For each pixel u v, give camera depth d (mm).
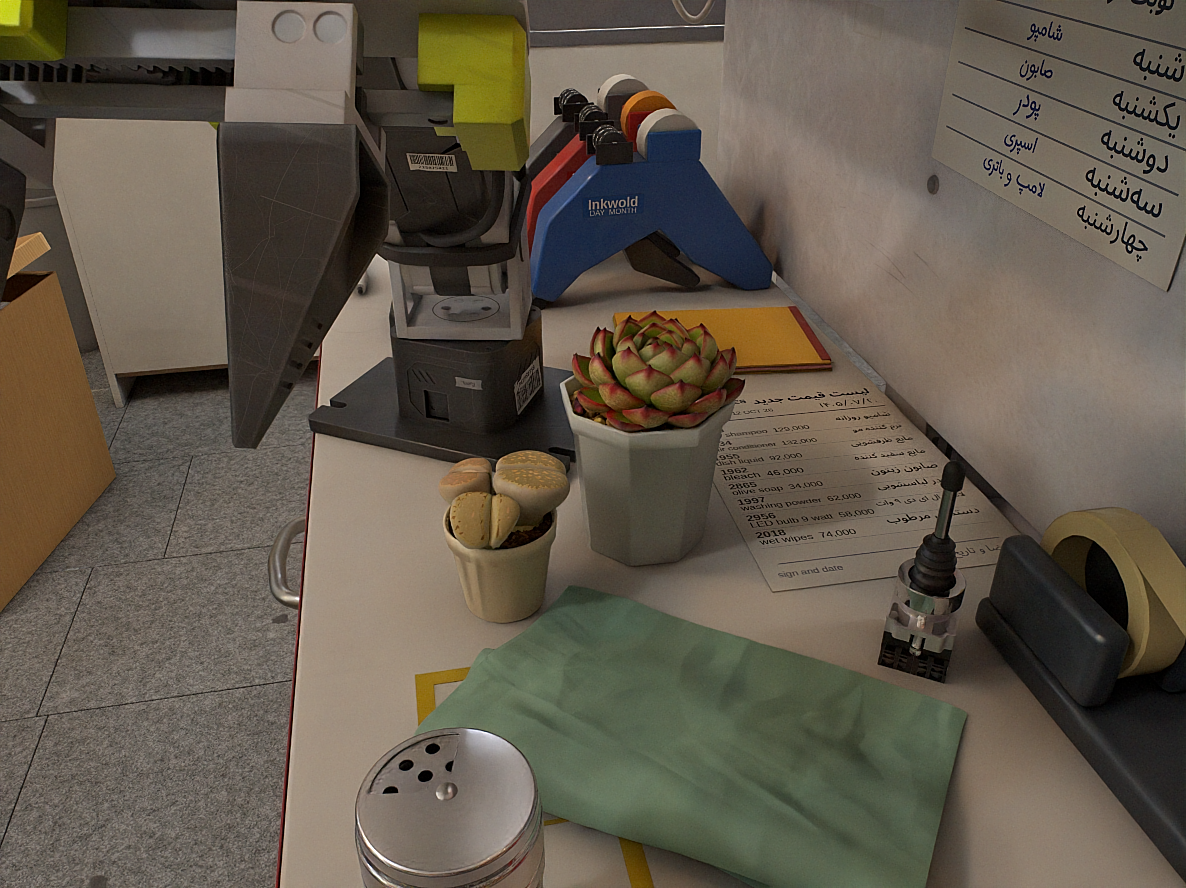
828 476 595
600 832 378
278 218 185
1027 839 375
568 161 840
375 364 732
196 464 2323
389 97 206
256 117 186
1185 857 354
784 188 838
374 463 612
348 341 768
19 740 1593
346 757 411
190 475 2282
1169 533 442
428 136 457
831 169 744
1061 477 513
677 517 506
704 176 792
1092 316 477
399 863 255
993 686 444
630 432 484
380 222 213
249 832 1440
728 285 866
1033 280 519
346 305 830
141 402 2592
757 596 500
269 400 192
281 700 1667
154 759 1558
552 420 639
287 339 189
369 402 661
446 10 203
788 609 491
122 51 195
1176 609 376
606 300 838
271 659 1753
